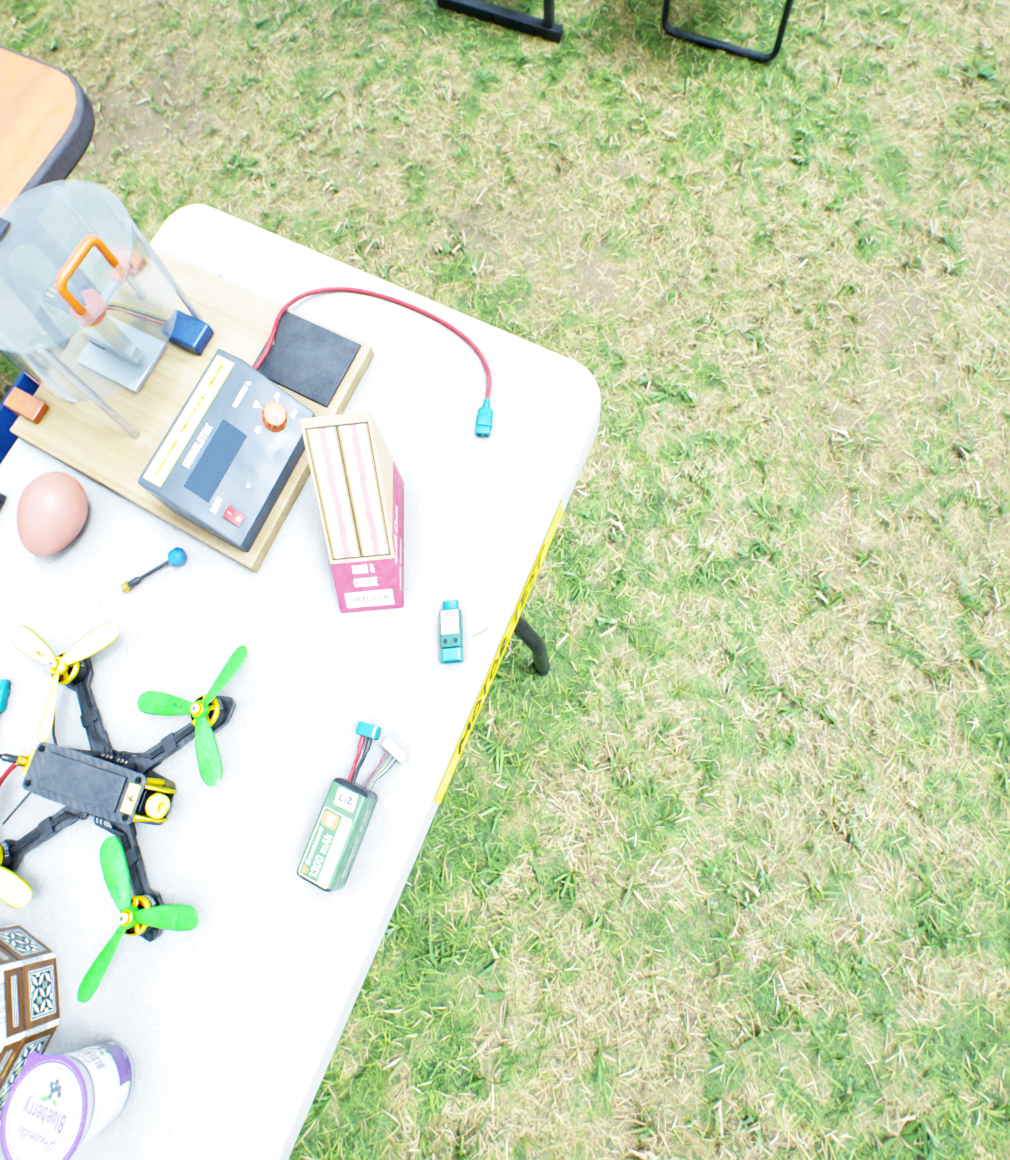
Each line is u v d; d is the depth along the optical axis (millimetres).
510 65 1860
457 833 1270
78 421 709
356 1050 1177
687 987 1160
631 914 1202
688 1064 1126
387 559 608
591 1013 1161
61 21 2096
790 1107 1096
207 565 661
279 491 657
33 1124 469
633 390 1519
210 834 583
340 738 598
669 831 1237
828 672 1295
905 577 1336
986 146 1631
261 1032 534
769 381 1494
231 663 592
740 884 1200
